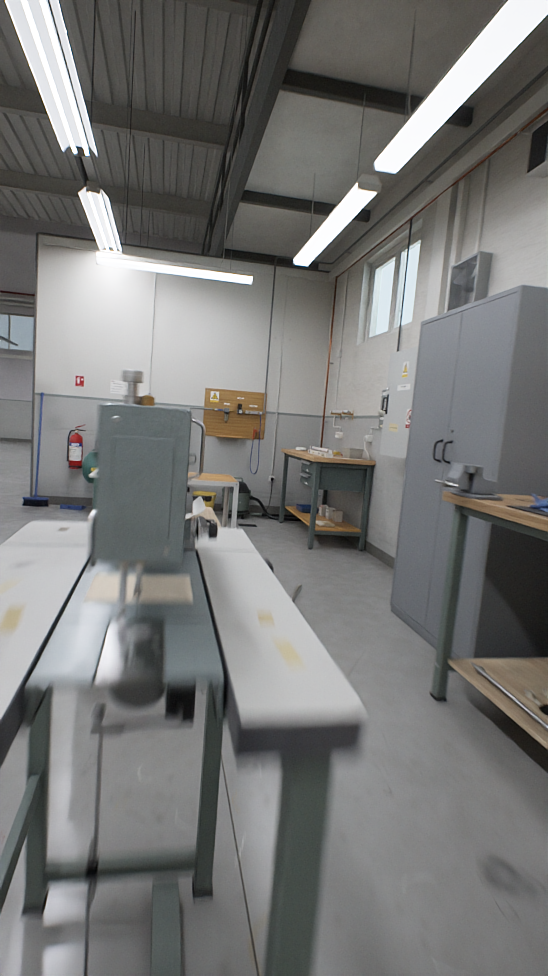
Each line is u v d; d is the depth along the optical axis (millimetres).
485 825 1492
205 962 1058
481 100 3344
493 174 3176
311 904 482
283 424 6310
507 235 3012
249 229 5896
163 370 5974
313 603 3267
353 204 3284
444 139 3783
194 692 815
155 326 5895
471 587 2410
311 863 476
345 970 1062
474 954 1115
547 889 1292
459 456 2564
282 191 4875
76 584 726
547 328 2221
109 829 1376
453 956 1108
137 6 6877
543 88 2678
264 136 3965
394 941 1131
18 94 8837
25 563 787
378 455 4640
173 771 1620
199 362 6035
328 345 6251
